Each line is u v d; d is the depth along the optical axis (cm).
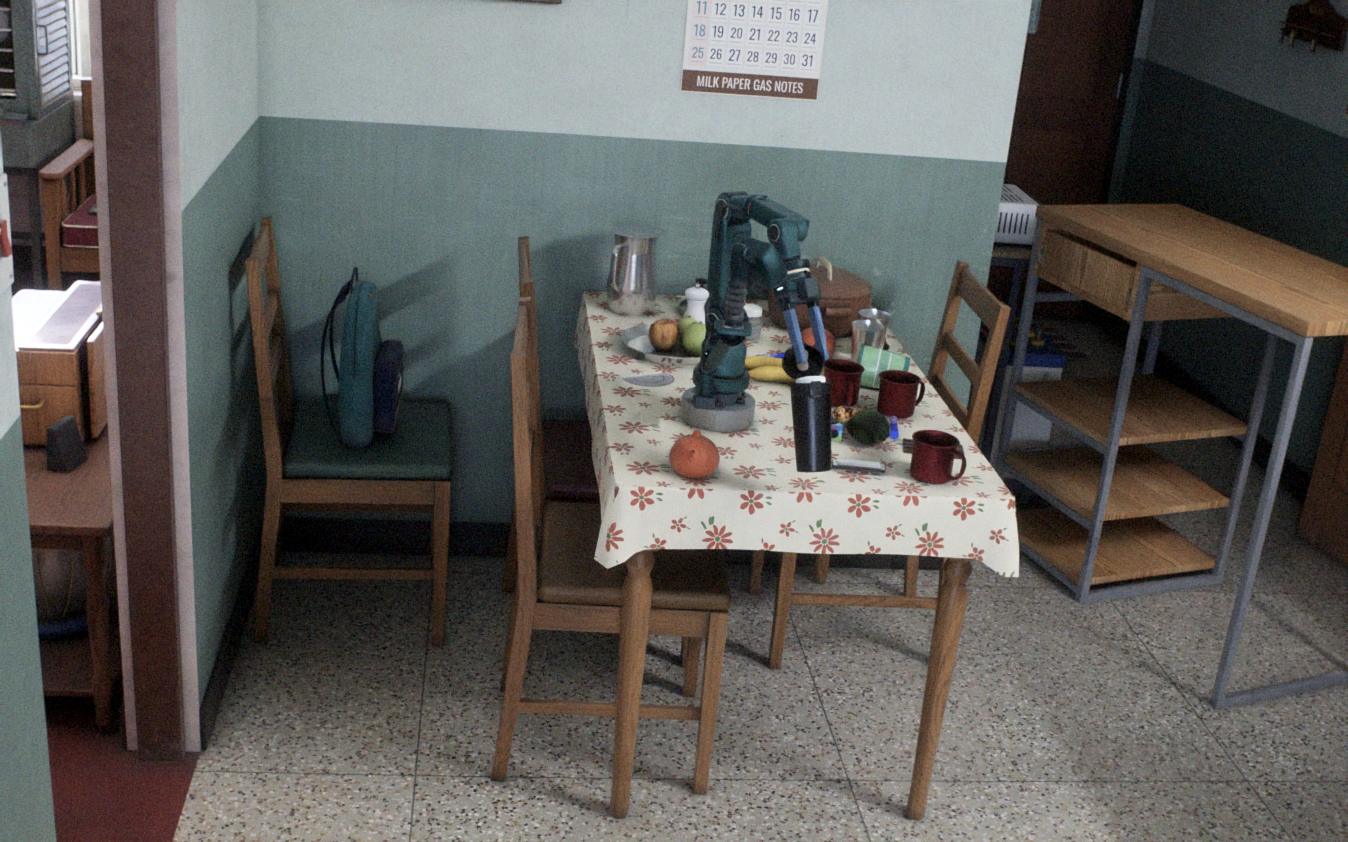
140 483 289.3
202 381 303.8
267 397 337.8
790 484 281.5
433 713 338.2
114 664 326.0
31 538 302.0
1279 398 512.3
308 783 310.0
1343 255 476.2
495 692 348.5
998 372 449.7
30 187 543.4
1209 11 572.7
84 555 303.6
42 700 196.7
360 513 403.6
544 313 388.4
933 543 284.1
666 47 366.8
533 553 297.4
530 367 320.4
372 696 342.5
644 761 327.7
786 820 312.1
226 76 315.5
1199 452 530.2
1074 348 629.0
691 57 367.9
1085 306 667.6
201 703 316.0
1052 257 414.7
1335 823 325.8
